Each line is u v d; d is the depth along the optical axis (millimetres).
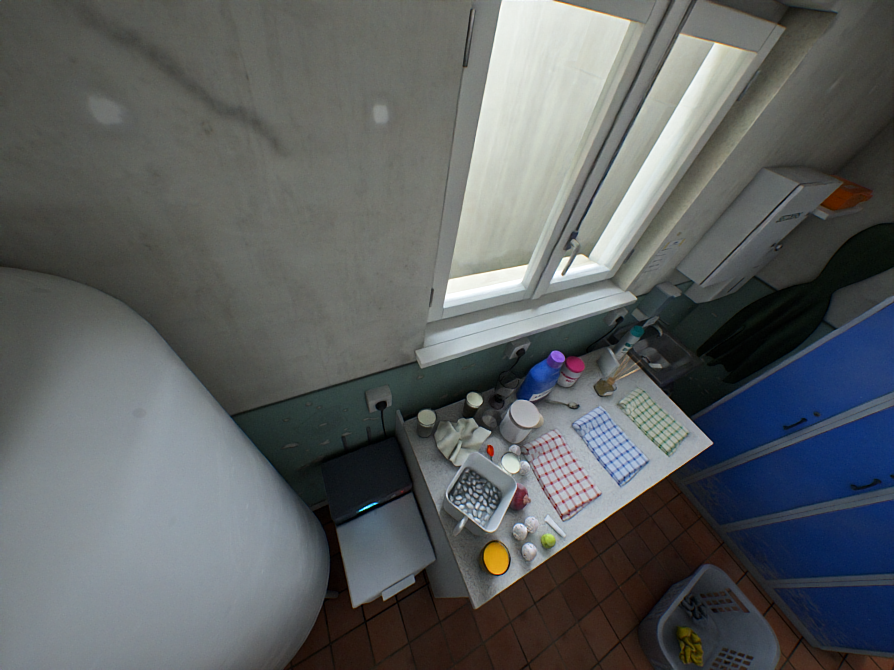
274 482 639
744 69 834
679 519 2001
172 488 299
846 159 1421
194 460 338
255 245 536
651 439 1328
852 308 1556
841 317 1595
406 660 1397
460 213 762
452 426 1159
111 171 391
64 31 305
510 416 1136
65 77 325
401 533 1208
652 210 1136
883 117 1269
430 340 1031
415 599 1538
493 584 916
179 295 542
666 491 2110
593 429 1305
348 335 808
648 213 1143
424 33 428
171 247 482
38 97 327
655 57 672
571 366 1357
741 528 1835
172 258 494
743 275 1614
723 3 712
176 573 312
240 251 533
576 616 1595
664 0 603
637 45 647
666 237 1198
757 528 1760
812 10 769
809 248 1637
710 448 1884
